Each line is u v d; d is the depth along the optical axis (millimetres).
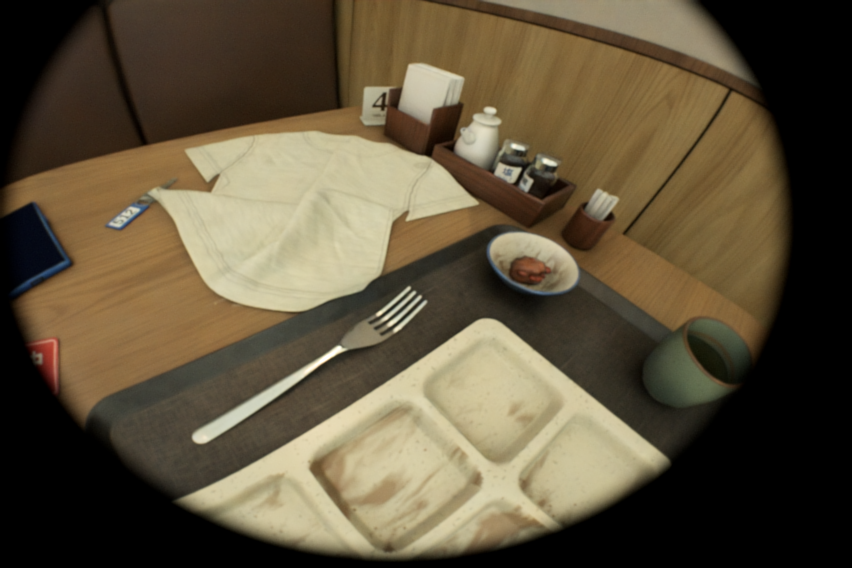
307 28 922
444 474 185
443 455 194
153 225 340
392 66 875
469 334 252
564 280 302
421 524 158
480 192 439
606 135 542
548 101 597
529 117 640
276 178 429
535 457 188
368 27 881
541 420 211
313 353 245
